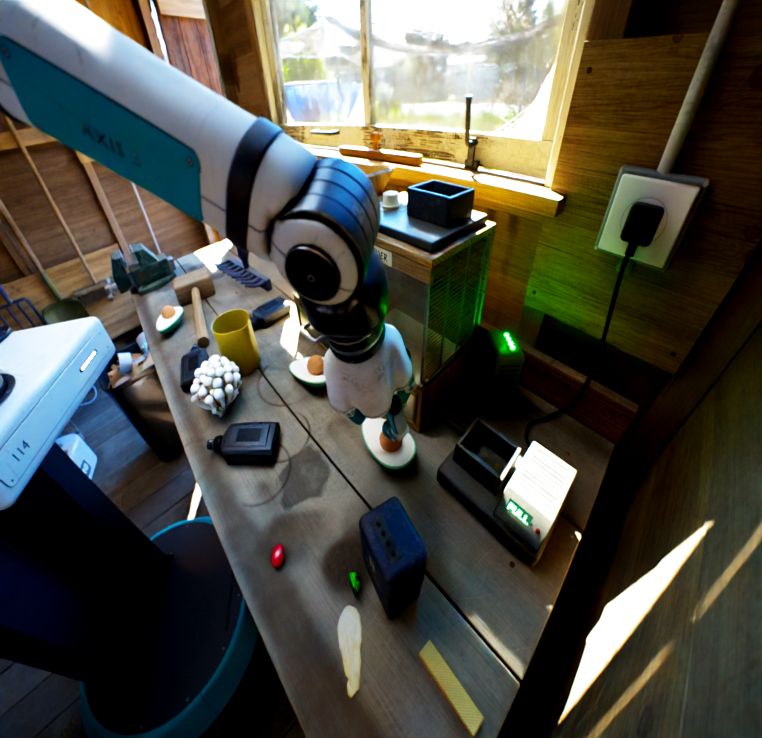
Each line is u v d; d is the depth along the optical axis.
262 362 0.681
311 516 0.433
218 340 0.596
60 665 0.588
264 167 0.167
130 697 0.705
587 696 0.297
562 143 0.403
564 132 0.396
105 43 0.146
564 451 0.483
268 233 0.195
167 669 0.747
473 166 0.549
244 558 0.393
